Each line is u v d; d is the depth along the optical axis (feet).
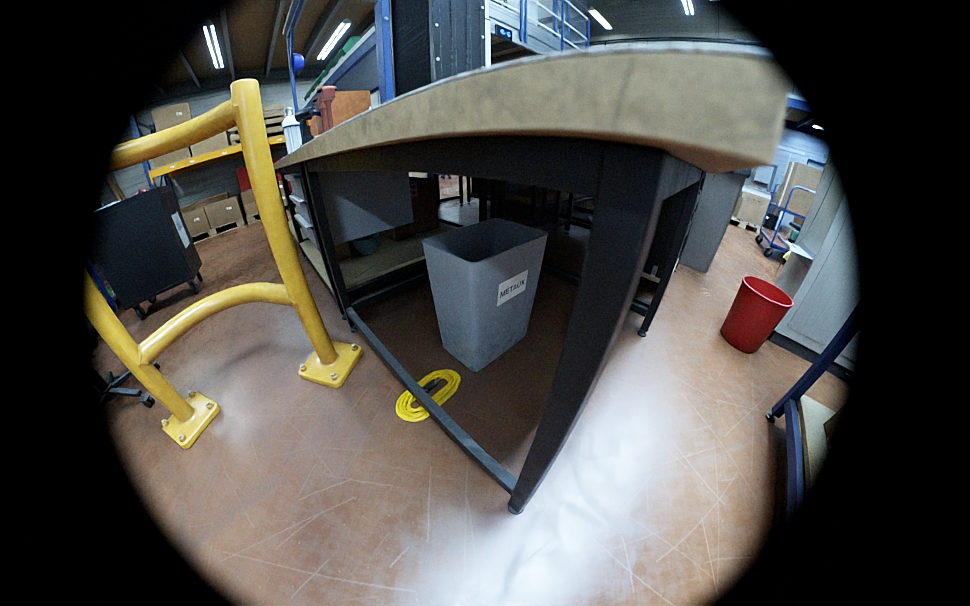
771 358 2.985
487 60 3.232
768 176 14.494
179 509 1.383
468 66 1.559
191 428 2.108
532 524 1.770
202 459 1.914
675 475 1.923
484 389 3.072
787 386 2.458
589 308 0.636
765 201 9.469
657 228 4.213
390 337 3.891
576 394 0.787
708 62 0.169
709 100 0.191
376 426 2.617
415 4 1.295
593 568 1.391
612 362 3.340
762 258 7.033
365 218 3.935
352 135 0.913
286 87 11.817
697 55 0.174
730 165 0.346
